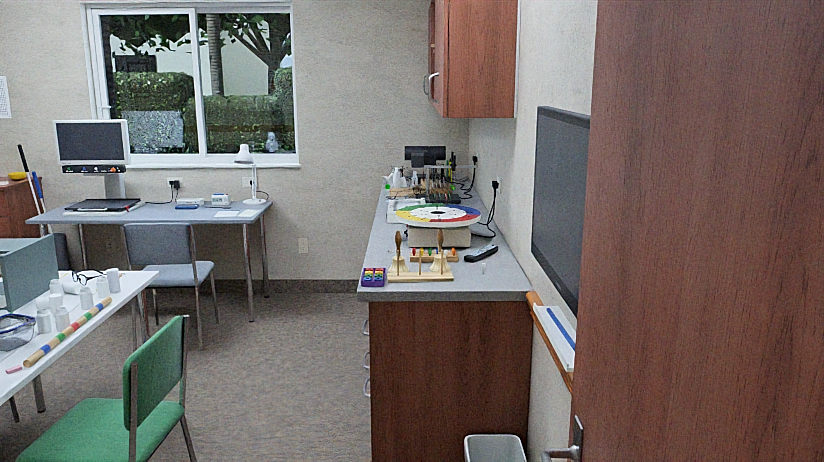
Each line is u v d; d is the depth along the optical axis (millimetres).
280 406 3155
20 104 4460
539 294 2095
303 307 4506
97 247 4717
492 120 3265
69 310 2486
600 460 918
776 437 474
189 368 3561
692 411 618
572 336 1609
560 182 1576
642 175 753
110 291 2681
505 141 2828
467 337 2201
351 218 4673
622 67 822
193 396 3249
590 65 1498
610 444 872
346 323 4217
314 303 4586
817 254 426
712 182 578
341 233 4700
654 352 716
